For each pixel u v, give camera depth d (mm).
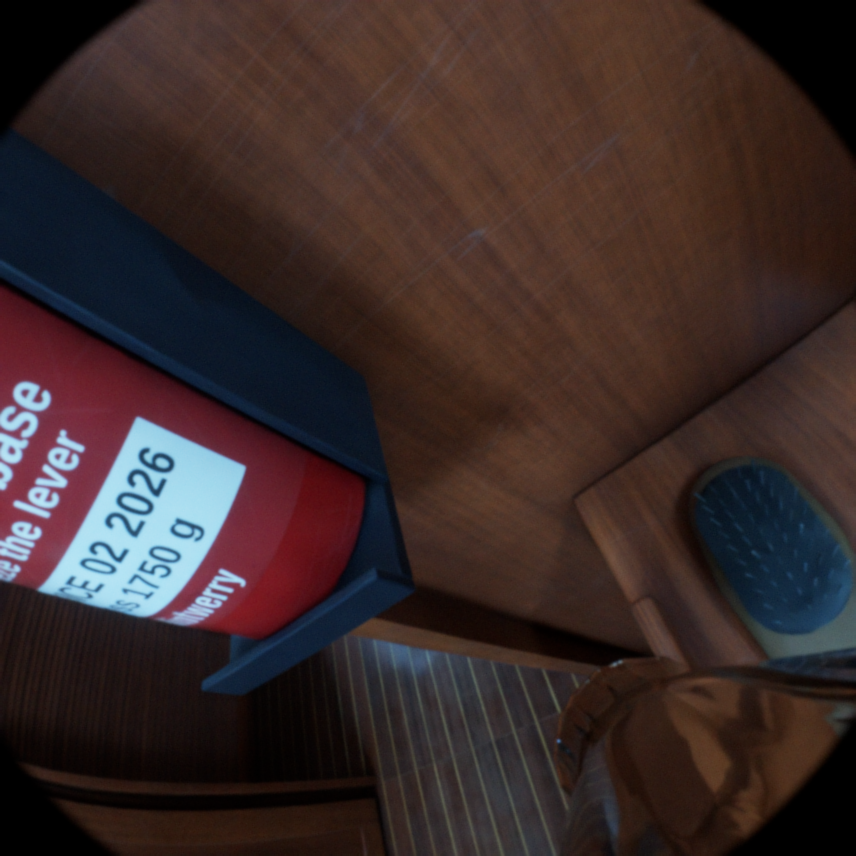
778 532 207
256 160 136
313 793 1081
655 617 227
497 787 975
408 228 163
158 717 1347
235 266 158
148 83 113
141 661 1425
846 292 240
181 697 1452
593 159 159
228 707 1556
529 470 286
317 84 125
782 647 190
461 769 1049
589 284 198
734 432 262
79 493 95
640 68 138
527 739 986
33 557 96
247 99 123
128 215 128
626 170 164
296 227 153
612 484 301
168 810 766
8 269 82
